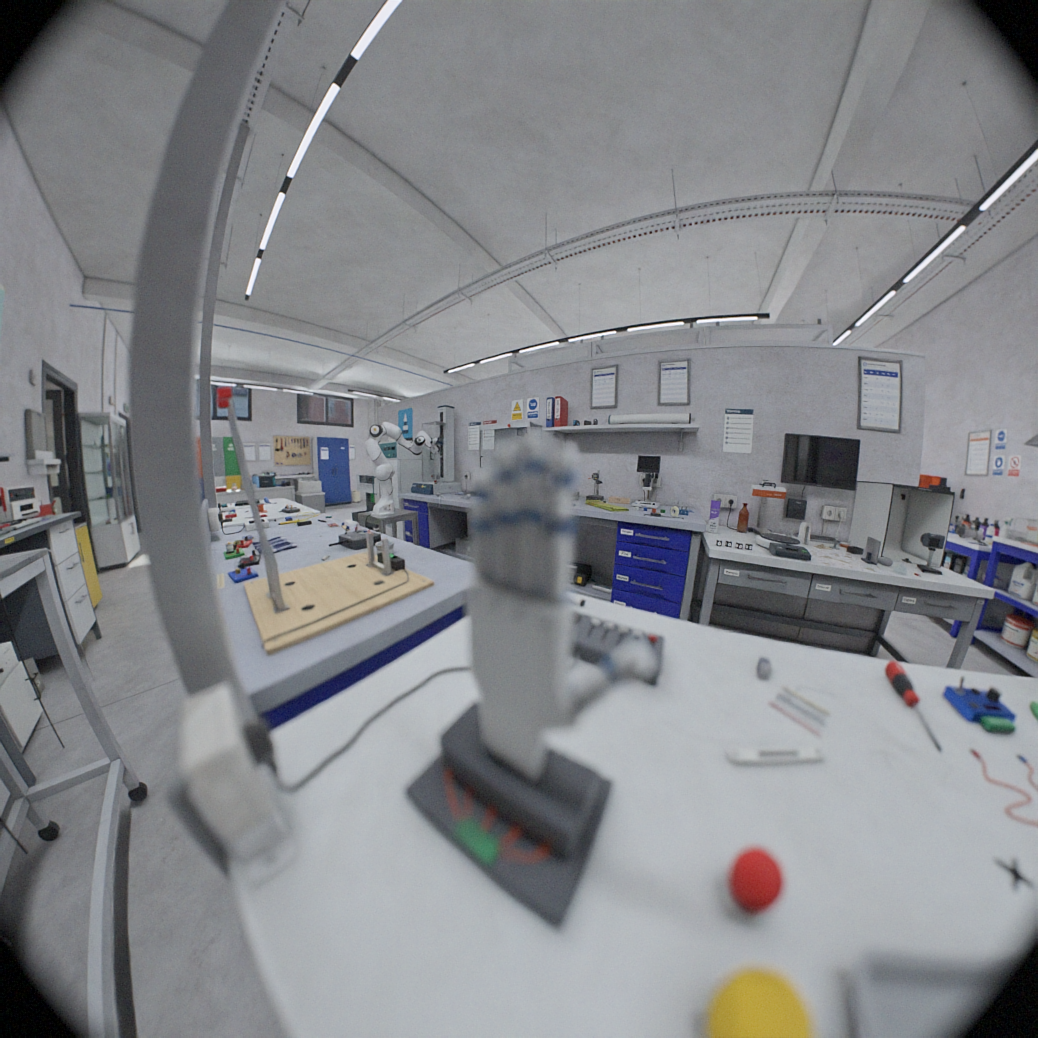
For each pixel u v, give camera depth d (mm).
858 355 1143
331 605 526
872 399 1132
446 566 831
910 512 1011
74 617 683
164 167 93
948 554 1239
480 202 2021
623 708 328
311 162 1323
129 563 2069
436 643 459
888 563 852
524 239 2513
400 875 145
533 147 1486
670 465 1999
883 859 85
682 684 360
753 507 1695
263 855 124
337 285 2993
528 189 1883
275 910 95
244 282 2414
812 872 108
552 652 160
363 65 791
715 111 972
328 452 6951
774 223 1661
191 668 183
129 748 521
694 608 1820
